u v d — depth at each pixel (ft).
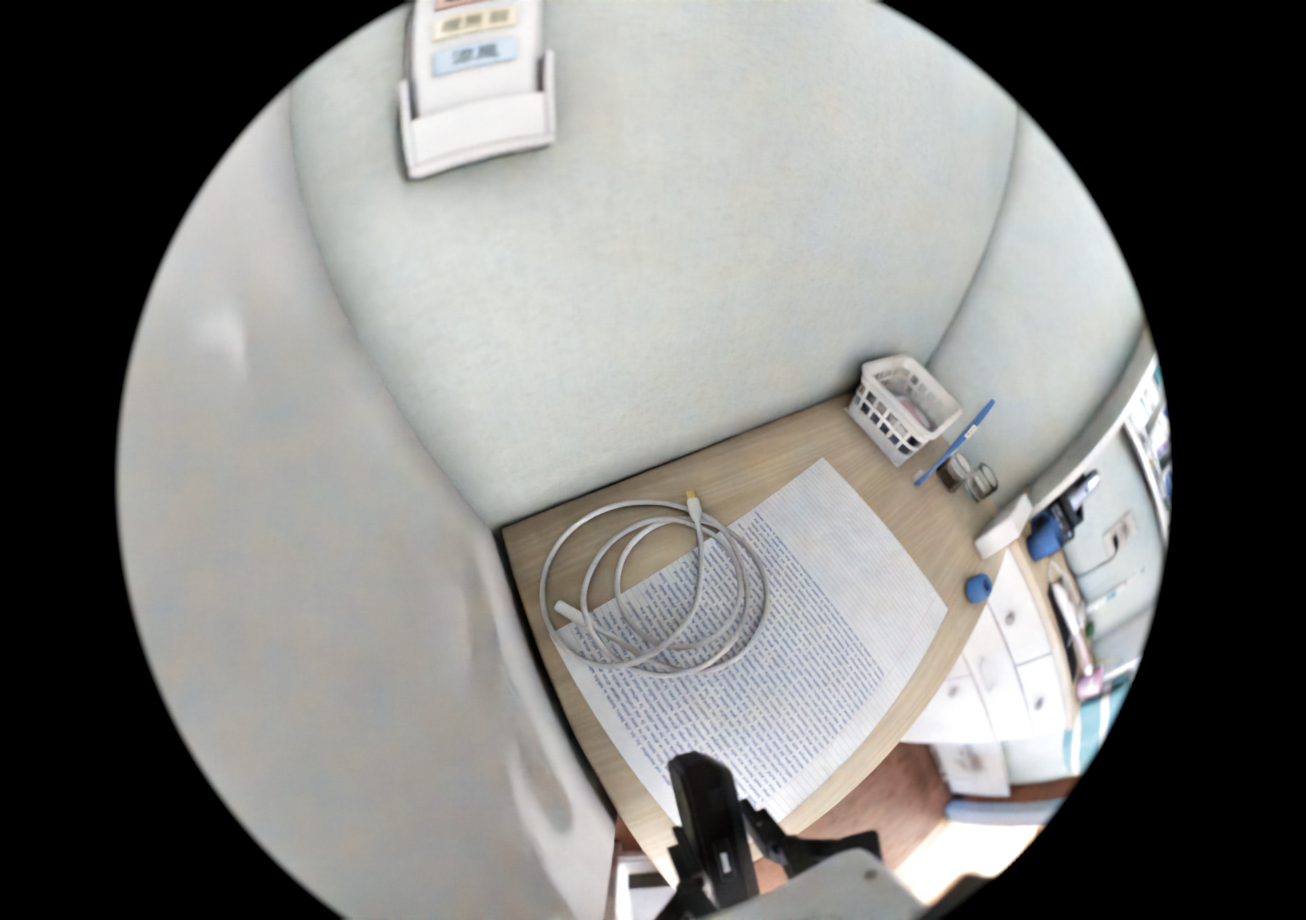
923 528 1.123
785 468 1.293
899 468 1.323
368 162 0.182
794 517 1.157
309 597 0.178
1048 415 1.035
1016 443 1.440
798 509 1.177
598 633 0.910
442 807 0.175
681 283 0.682
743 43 0.171
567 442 0.947
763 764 0.663
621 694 0.805
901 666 0.792
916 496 1.226
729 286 0.743
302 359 0.231
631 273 0.609
